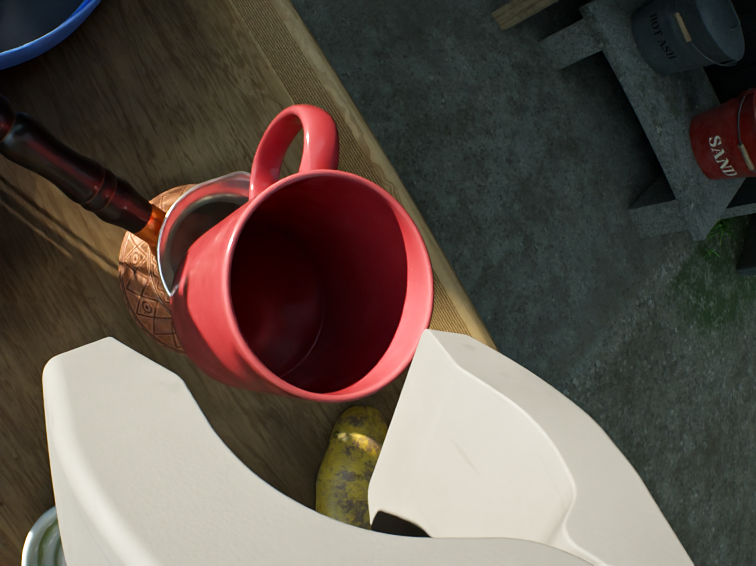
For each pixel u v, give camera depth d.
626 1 1.547
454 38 1.518
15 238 0.316
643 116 1.537
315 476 0.398
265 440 0.384
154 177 0.362
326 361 0.287
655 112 1.540
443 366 0.145
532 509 0.113
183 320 0.259
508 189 1.555
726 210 1.994
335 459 0.378
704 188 1.632
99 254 0.342
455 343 0.153
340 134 0.394
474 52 1.546
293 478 0.391
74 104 0.338
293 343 0.308
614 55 1.491
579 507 0.096
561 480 0.106
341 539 0.080
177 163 0.370
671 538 0.093
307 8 1.316
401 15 1.442
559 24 1.734
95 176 0.251
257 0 0.372
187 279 0.251
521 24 1.648
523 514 0.116
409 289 0.250
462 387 0.136
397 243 0.250
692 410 1.905
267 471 0.383
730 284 2.095
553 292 1.602
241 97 0.394
